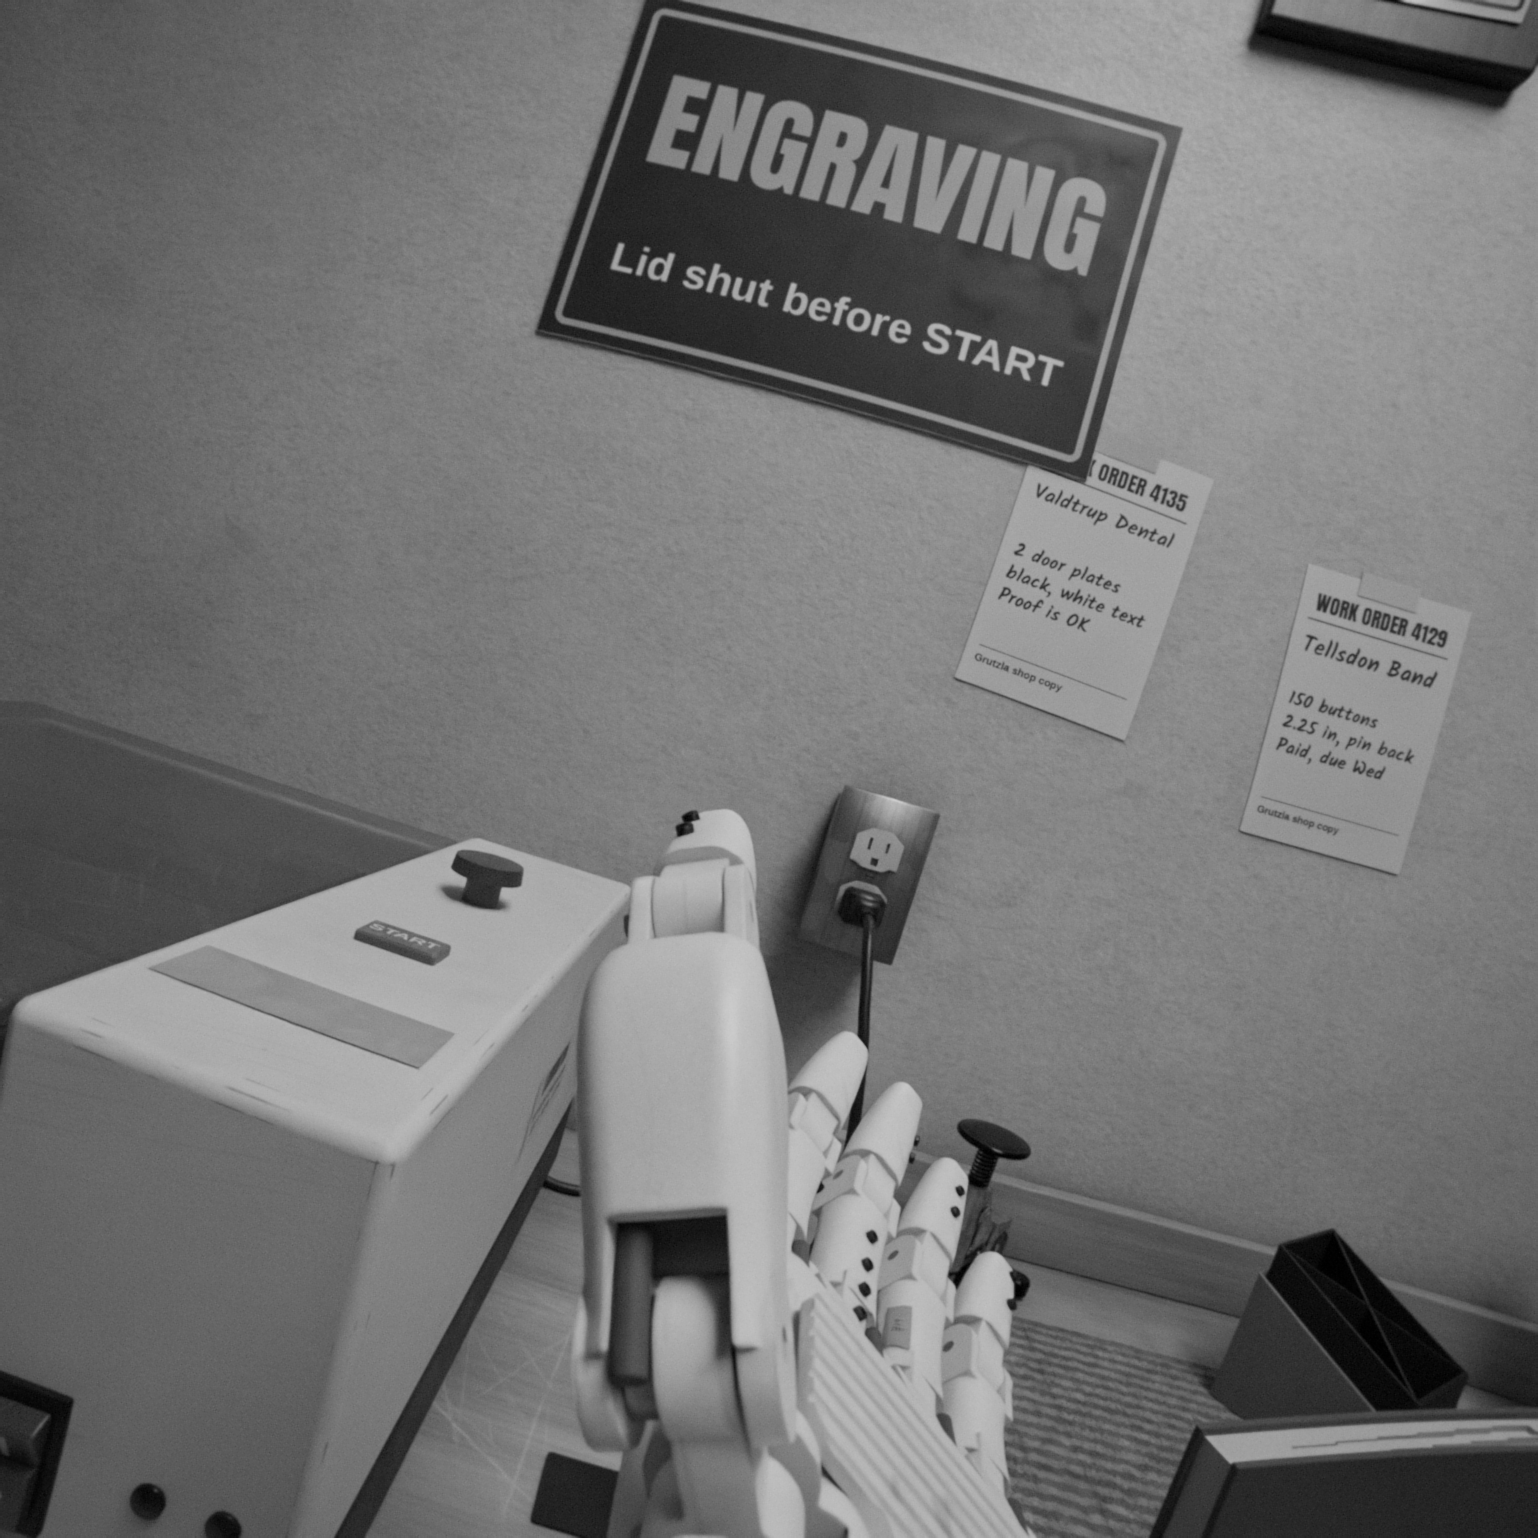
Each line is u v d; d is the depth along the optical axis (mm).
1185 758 681
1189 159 654
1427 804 669
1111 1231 676
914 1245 184
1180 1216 700
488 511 707
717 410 691
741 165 675
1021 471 678
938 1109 709
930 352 674
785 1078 100
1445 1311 662
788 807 704
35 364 727
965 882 698
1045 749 688
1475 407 649
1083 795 688
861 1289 153
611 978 92
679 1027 86
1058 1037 699
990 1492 113
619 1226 80
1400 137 642
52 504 732
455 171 693
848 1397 98
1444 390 650
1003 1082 704
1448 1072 679
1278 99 647
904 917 649
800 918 708
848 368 679
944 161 665
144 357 720
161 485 724
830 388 681
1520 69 619
